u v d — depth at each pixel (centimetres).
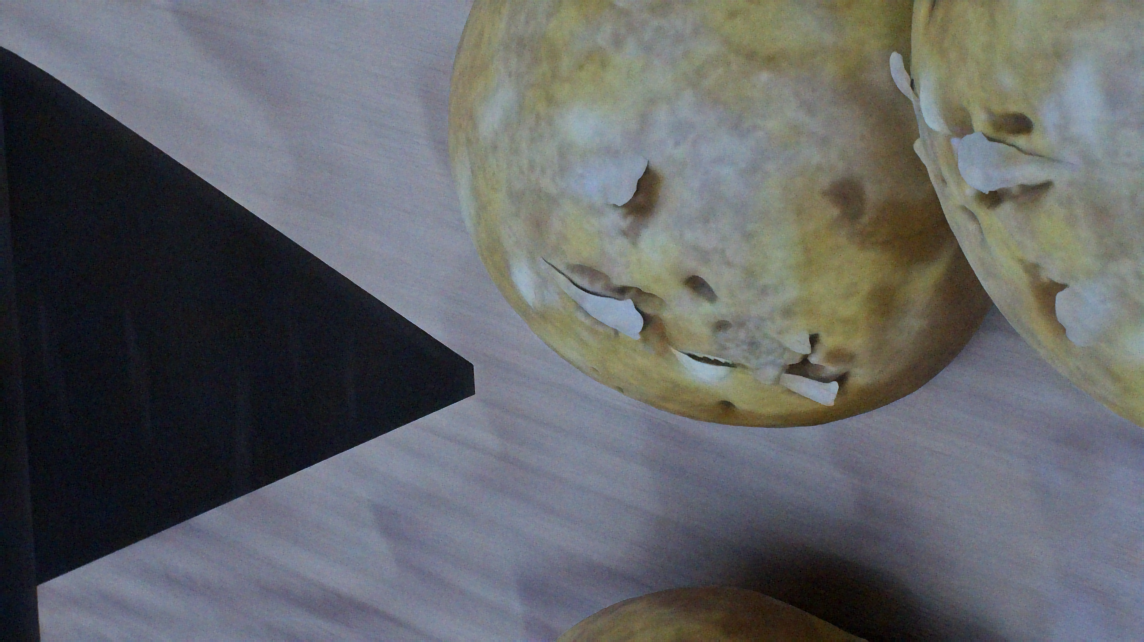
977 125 30.7
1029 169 30.0
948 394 42.1
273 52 50.4
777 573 46.9
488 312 49.3
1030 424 41.1
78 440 10.6
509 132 36.7
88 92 55.4
